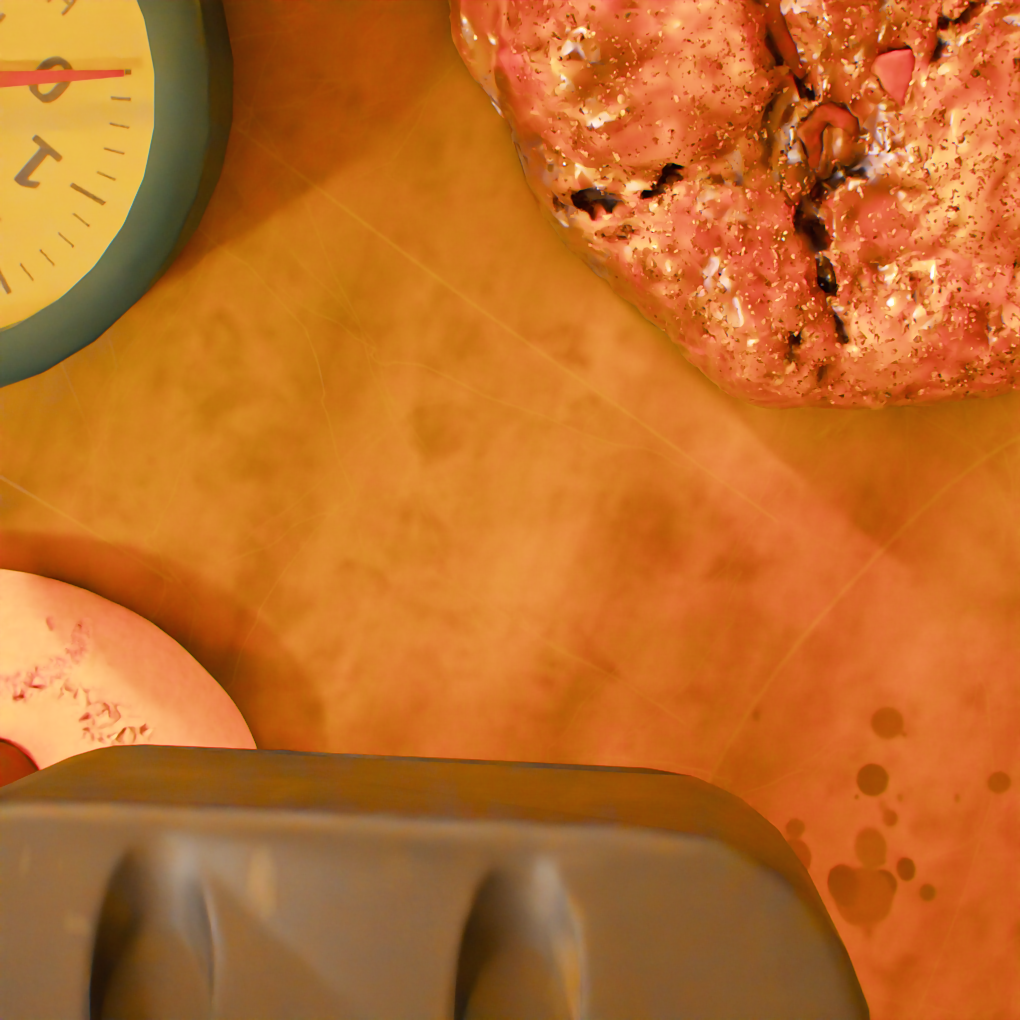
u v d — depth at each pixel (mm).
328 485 253
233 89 244
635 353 250
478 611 256
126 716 245
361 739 259
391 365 250
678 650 257
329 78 244
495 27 239
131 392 251
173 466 252
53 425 251
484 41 239
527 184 247
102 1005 108
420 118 245
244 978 106
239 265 248
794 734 259
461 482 253
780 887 105
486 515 254
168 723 247
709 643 257
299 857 106
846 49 233
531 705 258
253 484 253
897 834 262
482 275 249
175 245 222
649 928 105
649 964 105
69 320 221
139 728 245
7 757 240
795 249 235
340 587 255
